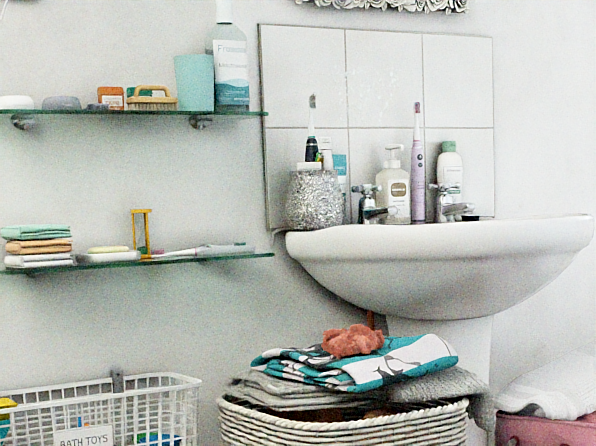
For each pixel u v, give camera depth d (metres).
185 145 2.094
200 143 2.110
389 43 2.308
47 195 1.961
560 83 2.588
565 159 2.622
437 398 1.932
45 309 1.981
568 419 2.152
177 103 2.076
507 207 2.540
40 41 1.926
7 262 1.857
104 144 2.008
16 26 1.901
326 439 1.805
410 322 2.173
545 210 2.604
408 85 2.346
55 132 1.957
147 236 2.017
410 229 1.927
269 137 2.179
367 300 2.130
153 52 2.040
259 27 2.144
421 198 2.339
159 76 2.051
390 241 1.944
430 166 2.399
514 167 2.539
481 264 1.956
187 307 2.131
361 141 2.296
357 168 2.298
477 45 2.434
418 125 2.327
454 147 2.384
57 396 2.009
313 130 2.170
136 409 1.905
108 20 1.988
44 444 2.006
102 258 1.907
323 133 2.245
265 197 2.195
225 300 2.174
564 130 2.610
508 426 2.258
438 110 2.395
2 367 1.950
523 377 2.345
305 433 1.812
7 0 1.812
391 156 2.292
